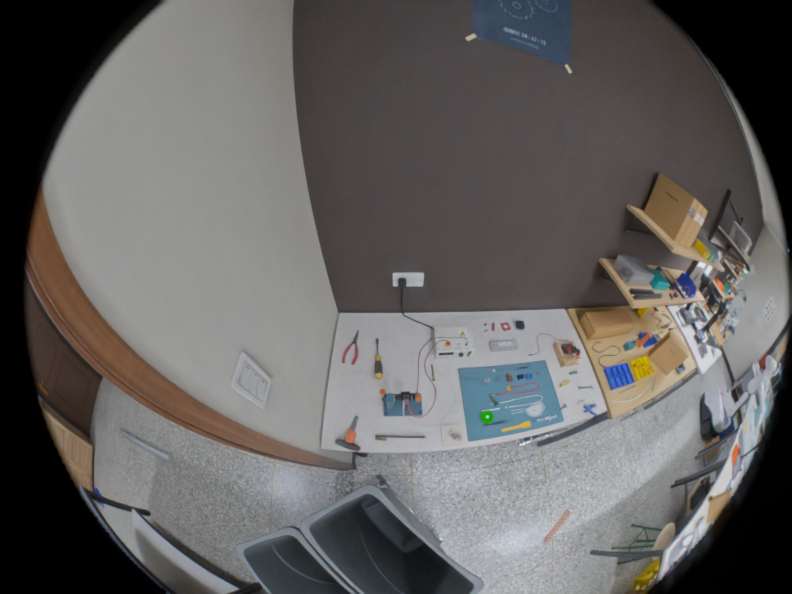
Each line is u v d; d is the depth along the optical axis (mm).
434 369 880
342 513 652
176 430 1052
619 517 638
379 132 531
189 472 857
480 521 913
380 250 826
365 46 345
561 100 418
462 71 401
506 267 900
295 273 591
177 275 196
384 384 831
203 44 89
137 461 657
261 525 769
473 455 1236
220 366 275
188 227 209
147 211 133
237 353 325
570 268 907
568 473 1050
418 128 526
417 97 461
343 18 271
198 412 200
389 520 871
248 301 370
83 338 50
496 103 461
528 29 268
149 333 147
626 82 287
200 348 235
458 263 881
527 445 1249
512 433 689
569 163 566
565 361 850
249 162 324
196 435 1089
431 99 465
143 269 139
